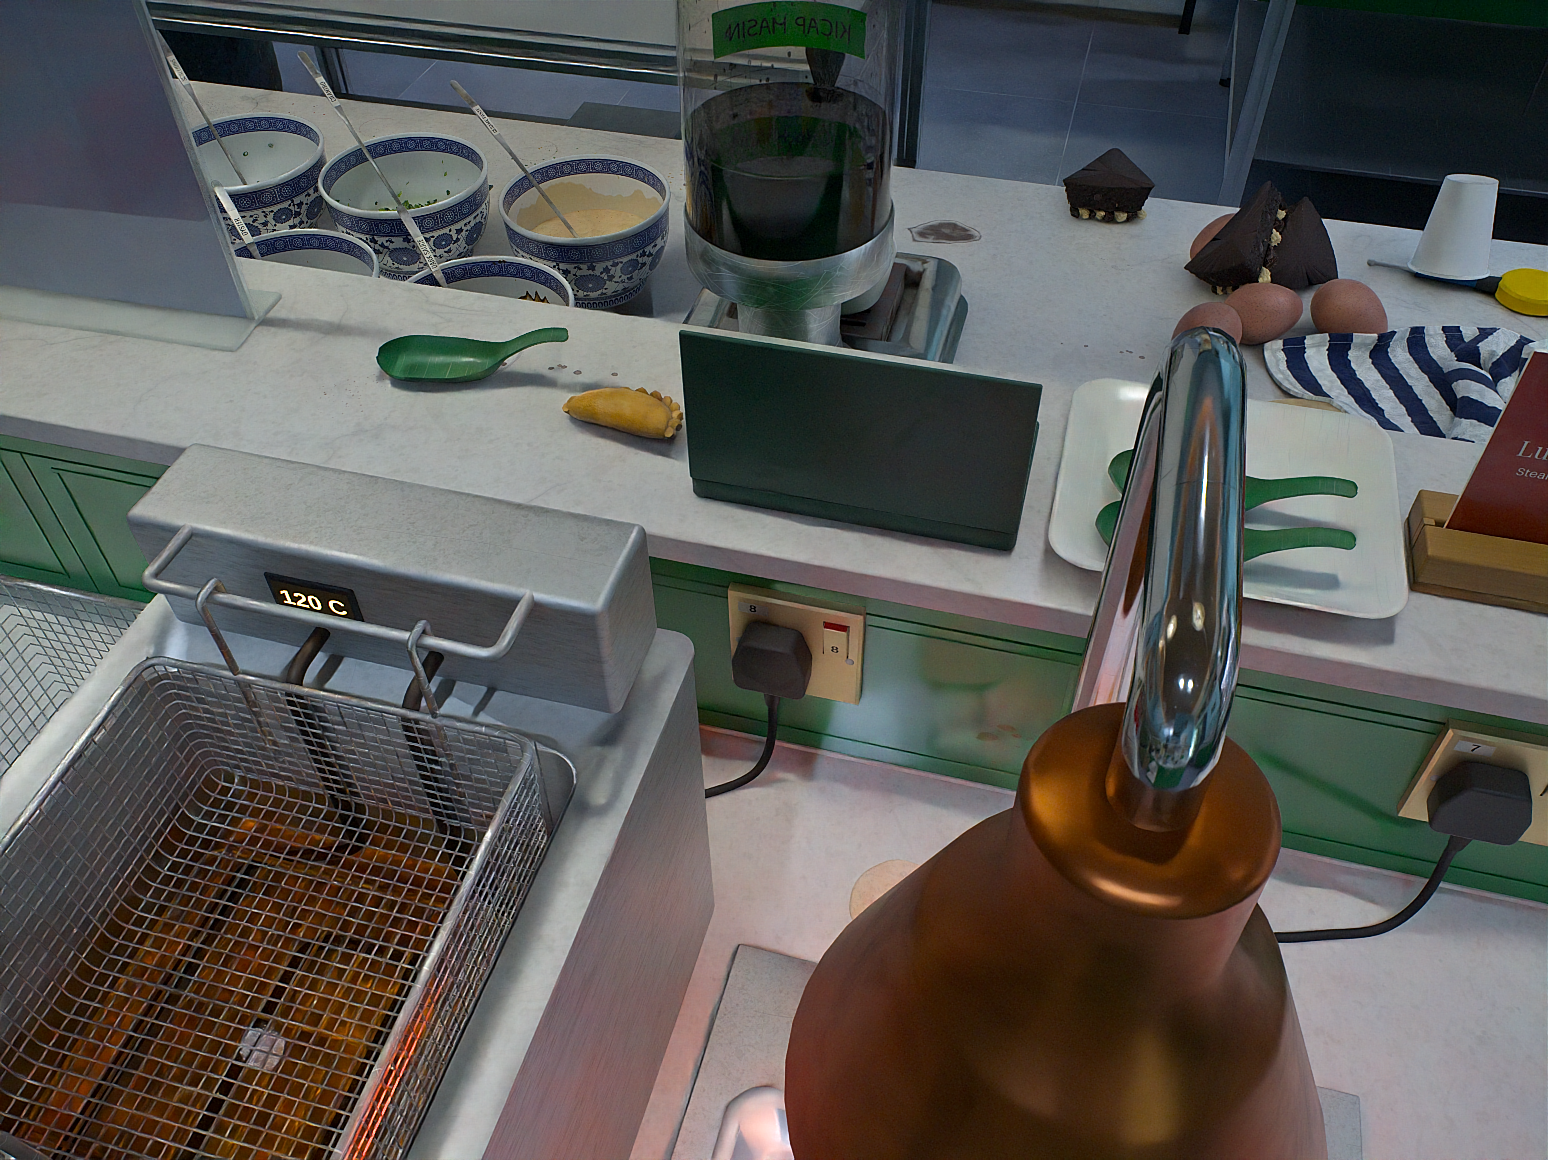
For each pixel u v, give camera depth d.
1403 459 0.824
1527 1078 0.742
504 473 0.823
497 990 0.504
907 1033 0.343
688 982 0.765
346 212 1.261
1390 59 3.055
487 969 0.558
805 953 0.802
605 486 0.813
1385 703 0.733
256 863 0.624
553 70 1.785
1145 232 1.402
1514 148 2.739
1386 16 3.231
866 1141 0.360
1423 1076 0.744
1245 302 1.218
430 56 1.819
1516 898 0.821
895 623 0.796
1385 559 0.732
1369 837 0.819
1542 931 0.808
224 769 0.660
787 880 0.839
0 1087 0.545
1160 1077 0.310
